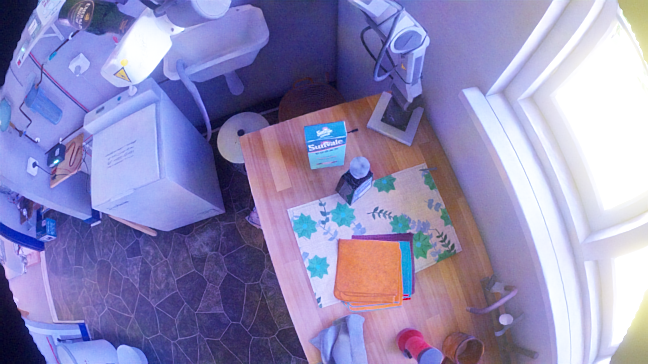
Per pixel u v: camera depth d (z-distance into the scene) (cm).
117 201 93.5
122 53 20.9
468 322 61.1
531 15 30.2
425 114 80.9
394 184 73.6
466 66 53.4
